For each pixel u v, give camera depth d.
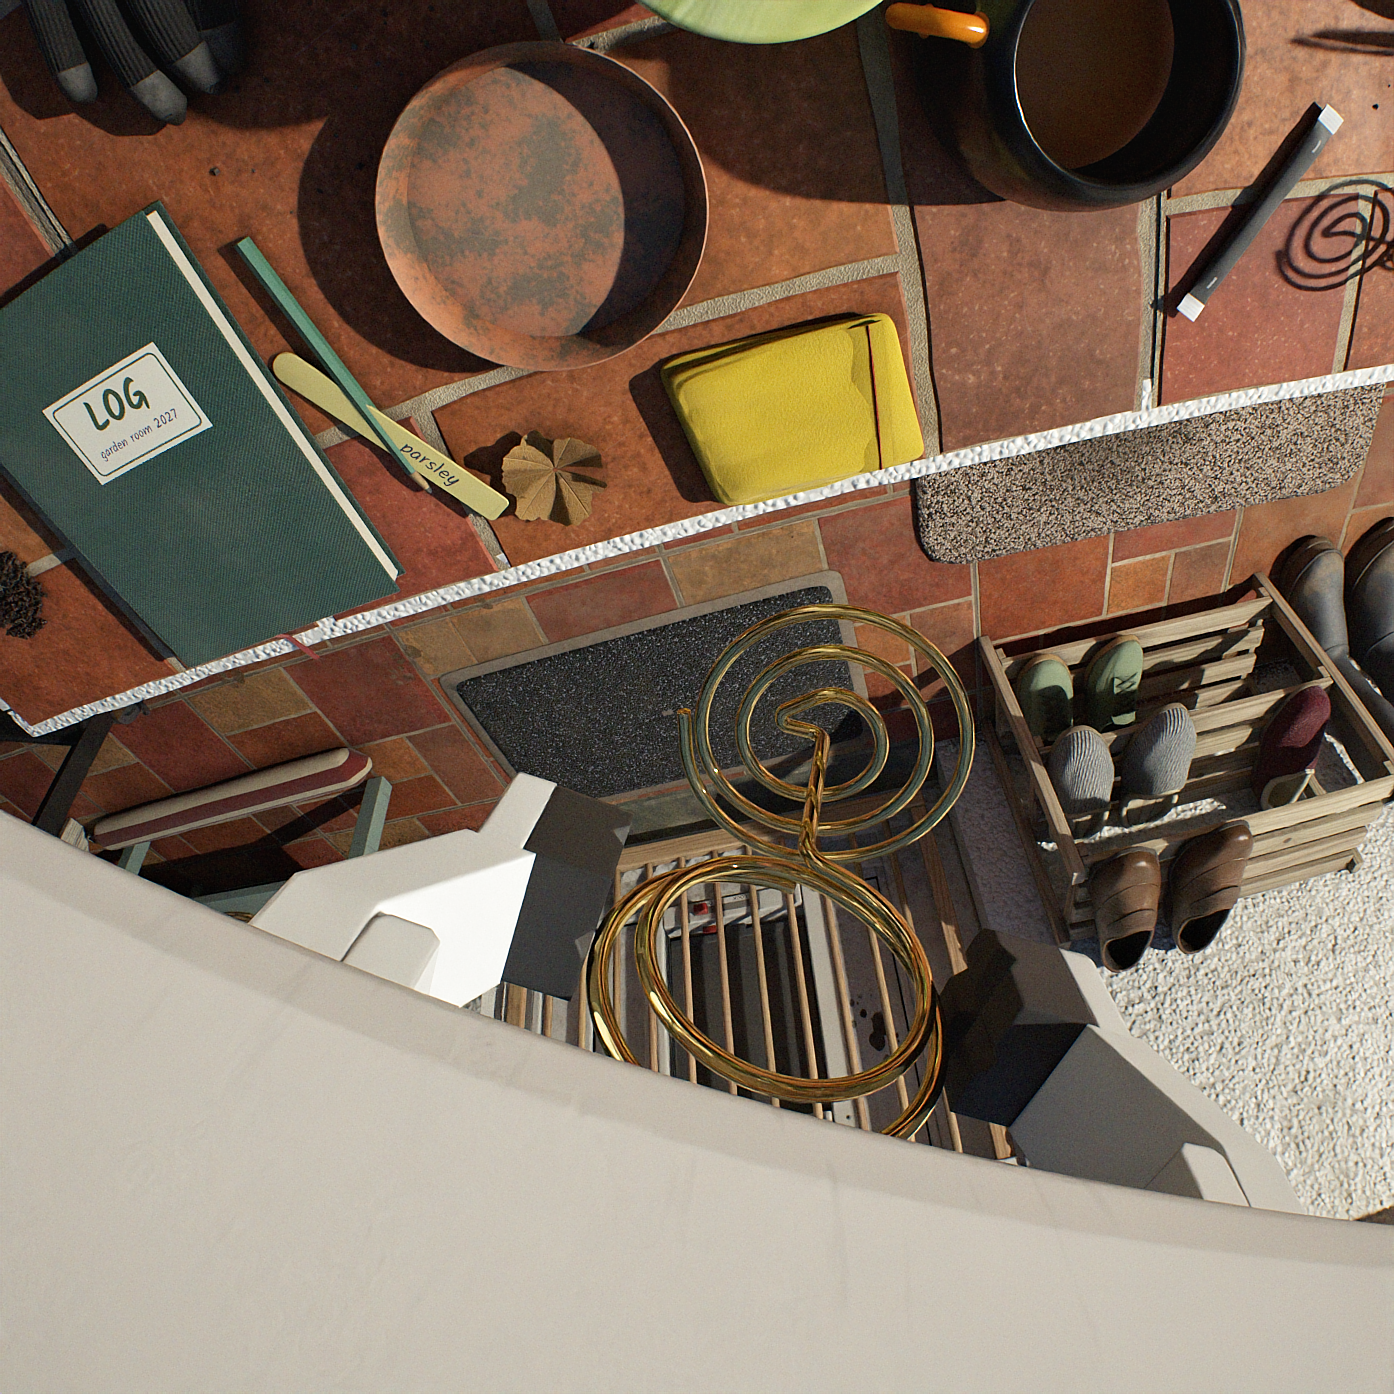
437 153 0.269
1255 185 0.283
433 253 0.297
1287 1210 0.060
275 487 0.354
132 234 0.263
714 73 0.258
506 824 0.082
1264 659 1.399
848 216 0.299
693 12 0.175
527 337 0.325
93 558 0.372
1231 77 0.205
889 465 0.370
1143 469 1.084
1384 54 0.235
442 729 1.419
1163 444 1.053
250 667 1.282
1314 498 1.129
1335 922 1.075
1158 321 0.332
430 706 1.375
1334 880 1.114
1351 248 0.299
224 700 1.334
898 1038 1.329
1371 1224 0.052
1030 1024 0.083
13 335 0.283
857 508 1.131
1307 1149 0.894
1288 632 1.170
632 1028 1.476
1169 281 0.317
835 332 0.324
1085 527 1.158
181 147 0.256
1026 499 1.118
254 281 0.299
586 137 0.269
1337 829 1.015
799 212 0.298
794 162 0.283
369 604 0.431
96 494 0.345
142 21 0.203
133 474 0.340
